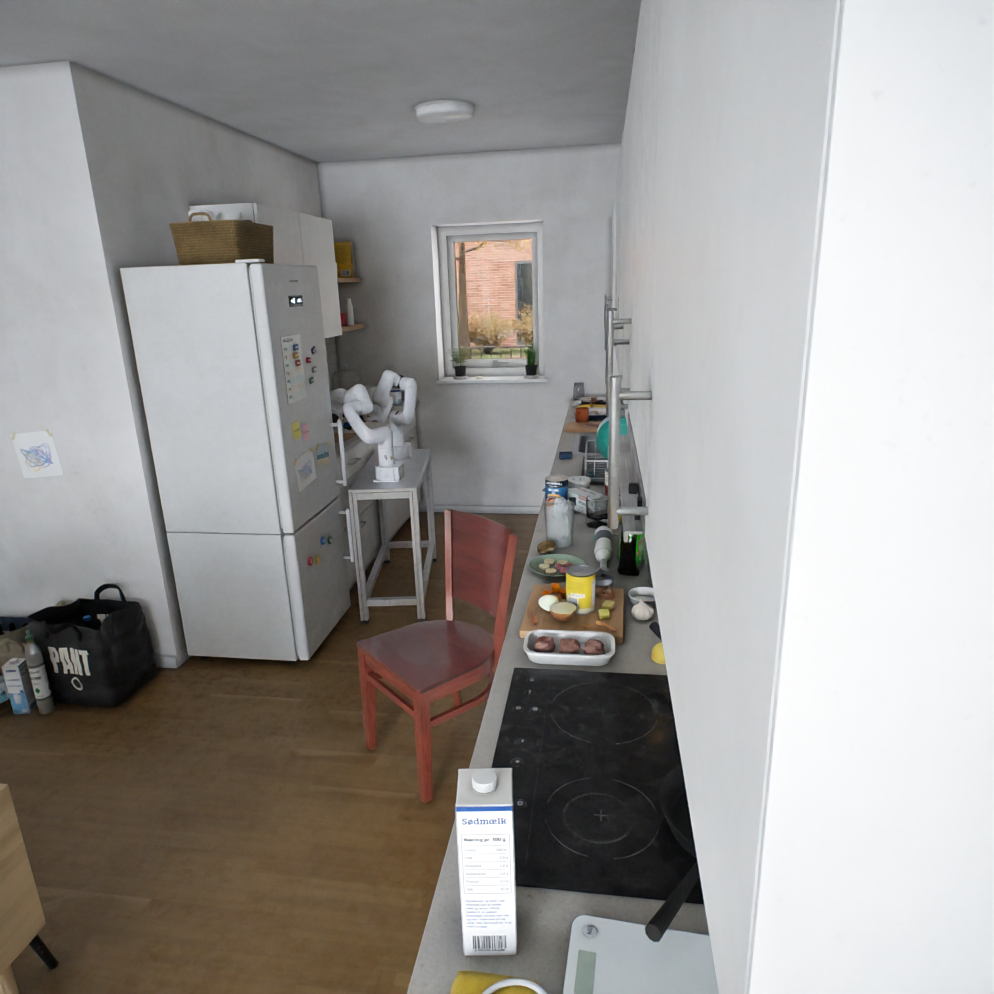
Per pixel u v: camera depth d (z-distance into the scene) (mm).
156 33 2415
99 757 2755
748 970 241
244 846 2287
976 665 192
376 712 2984
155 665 3331
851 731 203
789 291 196
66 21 2283
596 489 2909
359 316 5247
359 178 4962
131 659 3174
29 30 2348
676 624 473
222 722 2952
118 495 3178
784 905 224
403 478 3739
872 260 167
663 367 599
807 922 224
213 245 2948
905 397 175
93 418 3085
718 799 301
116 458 3125
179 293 2910
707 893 328
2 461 3222
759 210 235
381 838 2300
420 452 4313
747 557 248
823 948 226
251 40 2515
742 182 265
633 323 1202
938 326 169
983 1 150
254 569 3238
